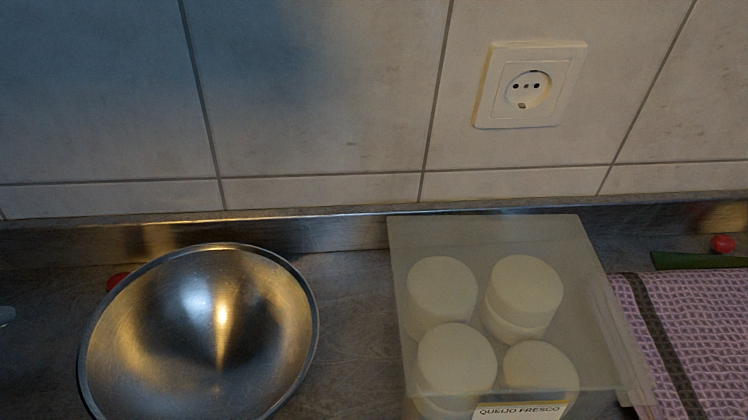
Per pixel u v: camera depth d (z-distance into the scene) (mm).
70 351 485
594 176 571
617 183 583
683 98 508
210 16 397
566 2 423
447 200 570
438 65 449
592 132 525
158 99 441
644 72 481
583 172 564
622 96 498
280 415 456
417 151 515
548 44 442
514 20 429
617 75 480
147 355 461
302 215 536
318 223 545
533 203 570
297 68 435
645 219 604
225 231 537
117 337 444
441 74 456
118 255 543
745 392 472
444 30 427
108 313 436
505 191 571
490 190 567
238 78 436
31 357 479
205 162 494
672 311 528
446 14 418
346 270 565
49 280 535
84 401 378
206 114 457
